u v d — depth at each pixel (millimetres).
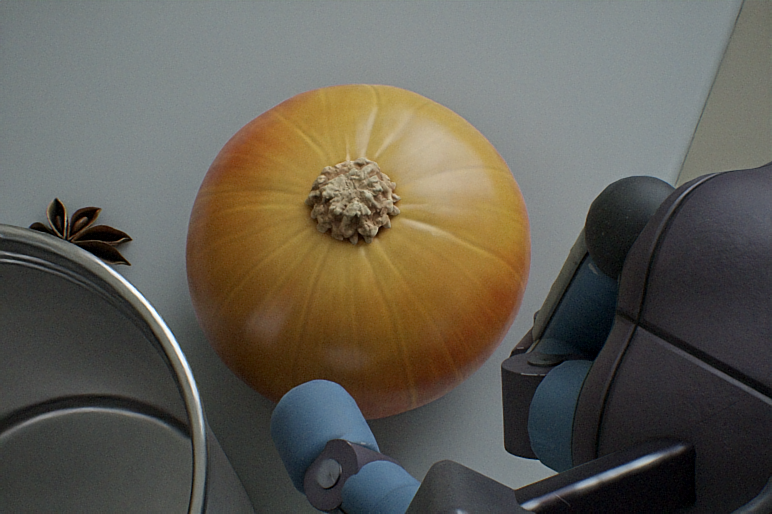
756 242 283
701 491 277
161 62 515
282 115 449
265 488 474
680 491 275
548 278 490
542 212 496
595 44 512
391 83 510
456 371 440
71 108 511
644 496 269
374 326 424
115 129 509
